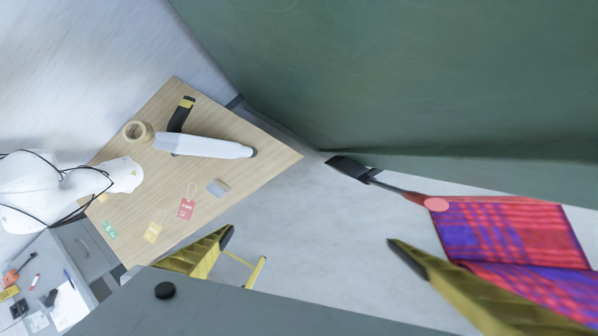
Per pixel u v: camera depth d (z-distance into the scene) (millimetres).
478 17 110
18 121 524
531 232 843
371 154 438
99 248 1183
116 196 800
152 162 741
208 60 799
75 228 1207
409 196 436
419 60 161
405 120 265
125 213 774
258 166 582
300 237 1216
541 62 113
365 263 1079
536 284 734
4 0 329
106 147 846
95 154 875
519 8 97
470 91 160
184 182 678
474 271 817
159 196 715
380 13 142
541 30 100
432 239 982
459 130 216
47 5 366
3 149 568
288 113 713
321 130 651
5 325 1072
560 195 171
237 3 239
